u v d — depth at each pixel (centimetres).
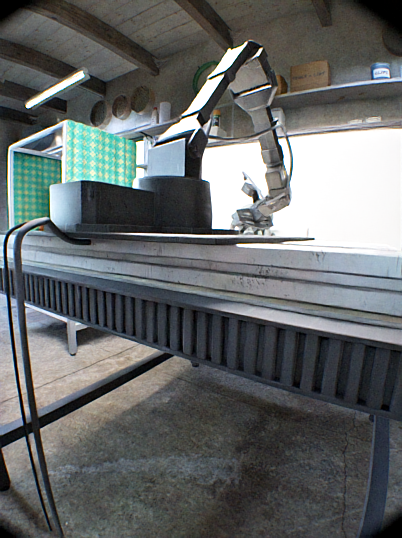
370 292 17.4
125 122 312.6
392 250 27.6
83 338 219.8
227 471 97.1
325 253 18.7
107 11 200.1
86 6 191.0
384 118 178.2
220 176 159.5
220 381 162.1
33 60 246.7
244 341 18.5
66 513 75.6
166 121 264.3
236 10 200.1
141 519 76.5
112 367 174.7
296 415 130.6
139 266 28.5
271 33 211.5
